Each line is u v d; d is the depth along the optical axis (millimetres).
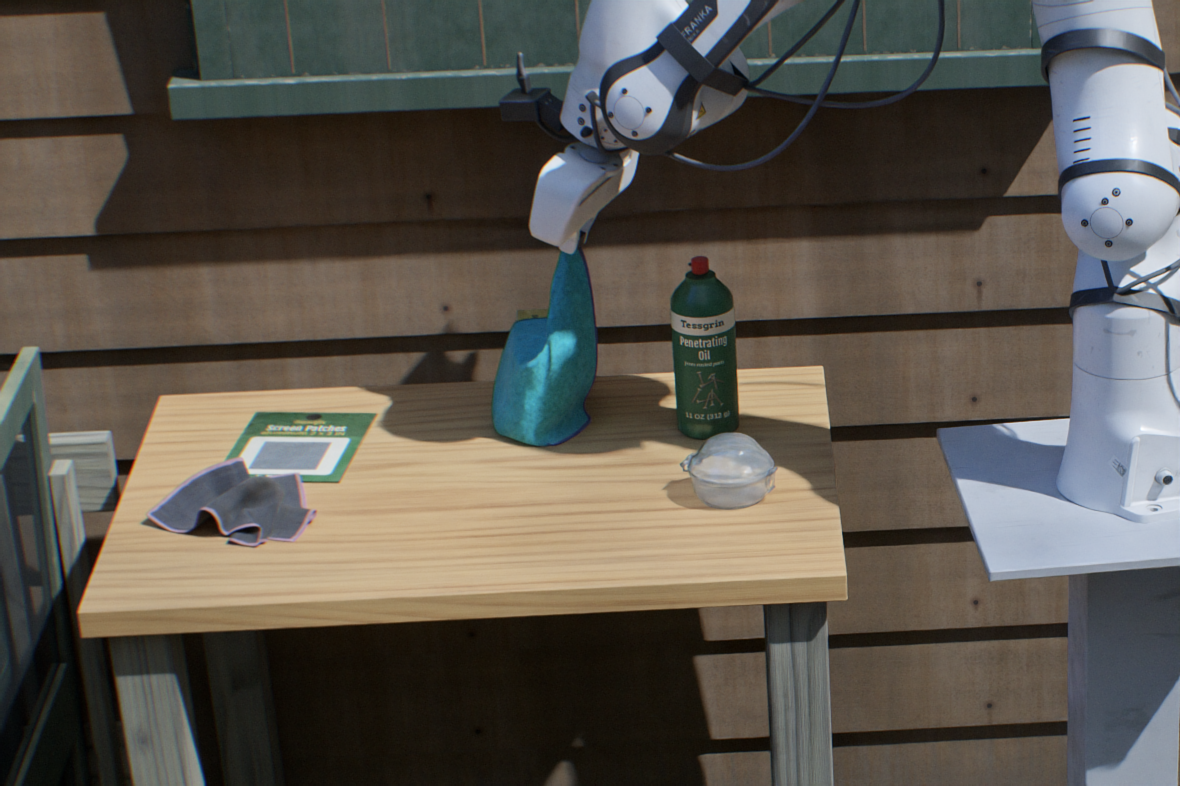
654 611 3556
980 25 3207
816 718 2981
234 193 3271
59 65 3188
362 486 3076
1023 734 3688
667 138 2898
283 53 3151
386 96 3169
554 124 3065
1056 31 2768
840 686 3628
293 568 2910
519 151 3282
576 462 3124
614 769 3656
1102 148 2766
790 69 3197
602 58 2977
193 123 3237
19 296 3305
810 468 3105
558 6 3155
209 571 2905
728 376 3146
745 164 2904
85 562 3325
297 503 3038
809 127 3301
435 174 3283
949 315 3424
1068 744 3199
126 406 3377
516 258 3340
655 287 3368
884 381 3447
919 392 3456
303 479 3086
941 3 2812
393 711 3588
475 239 3328
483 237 3328
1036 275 3403
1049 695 3658
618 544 2950
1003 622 3603
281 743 3591
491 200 3300
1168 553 2876
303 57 3155
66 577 3308
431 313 3356
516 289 3354
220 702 3409
